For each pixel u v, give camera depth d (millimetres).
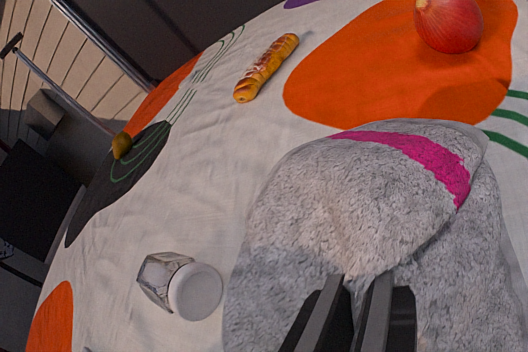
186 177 369
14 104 1578
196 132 448
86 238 519
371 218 73
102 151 1975
